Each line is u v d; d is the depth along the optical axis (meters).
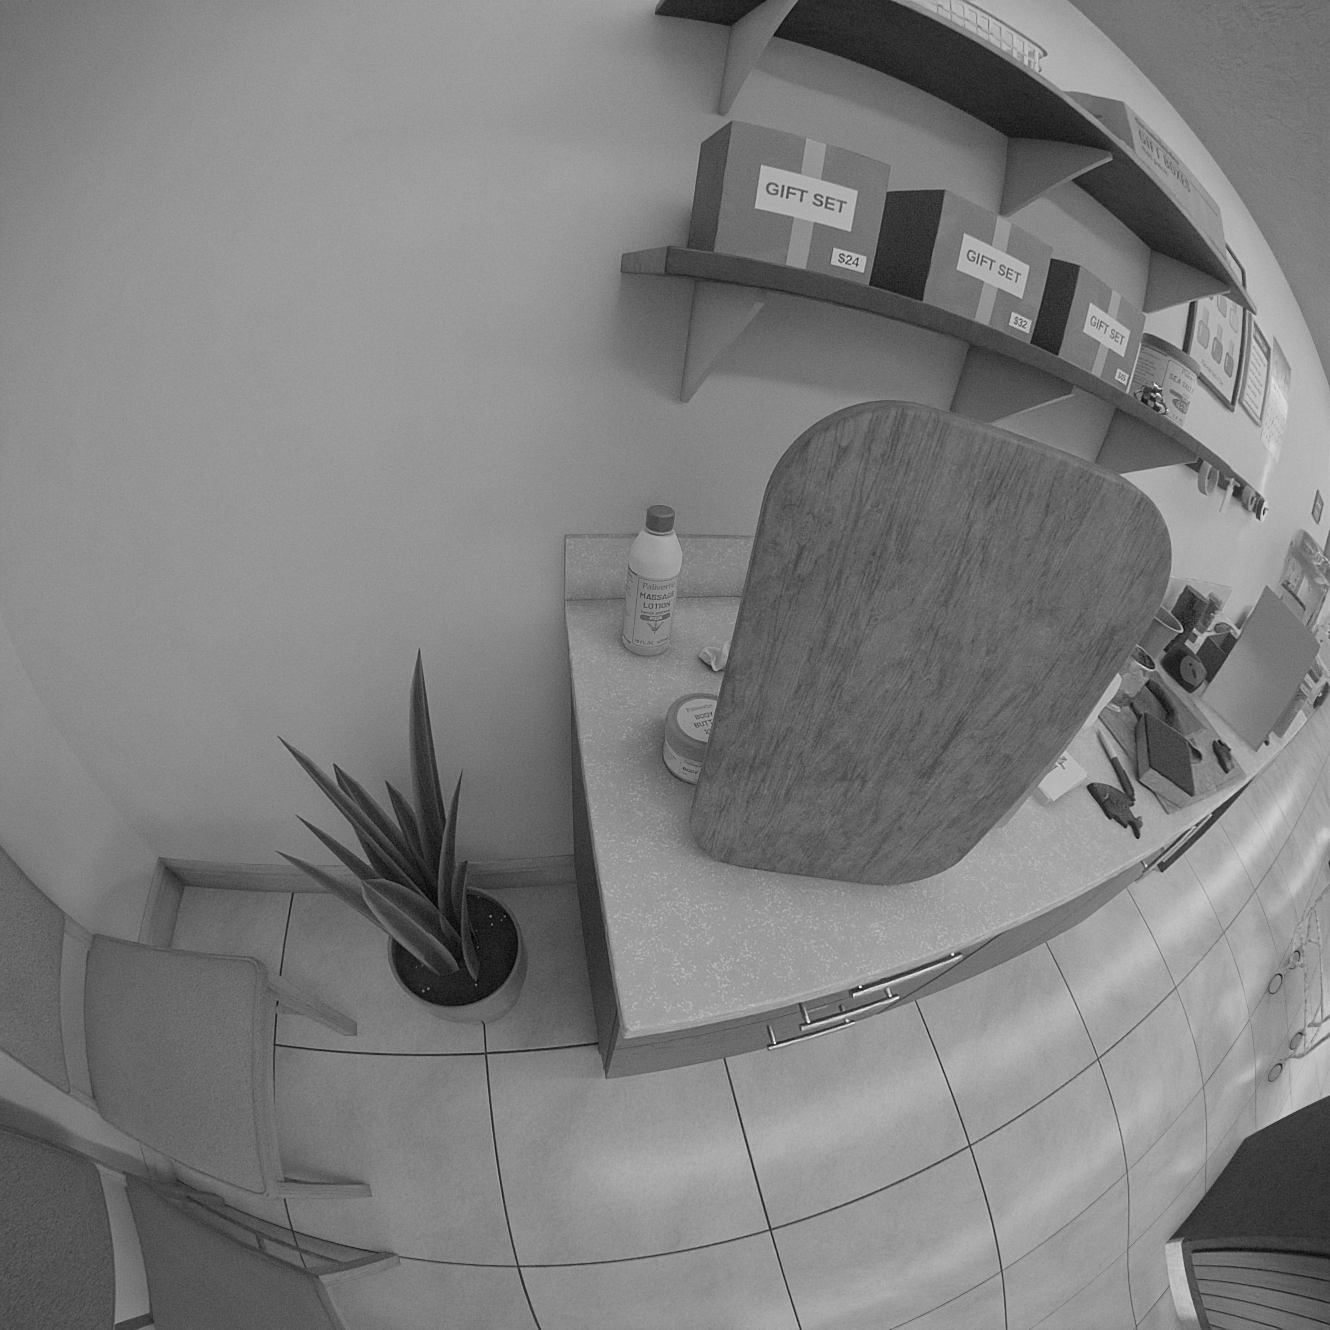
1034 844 0.501
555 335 0.530
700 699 0.544
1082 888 0.457
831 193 0.331
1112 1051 0.938
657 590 0.614
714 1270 0.623
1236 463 0.808
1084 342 0.439
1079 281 0.383
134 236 0.253
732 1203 0.762
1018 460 0.204
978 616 0.261
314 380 0.493
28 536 0.434
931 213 0.354
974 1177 0.743
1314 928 0.894
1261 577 1.211
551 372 0.558
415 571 0.693
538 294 0.495
